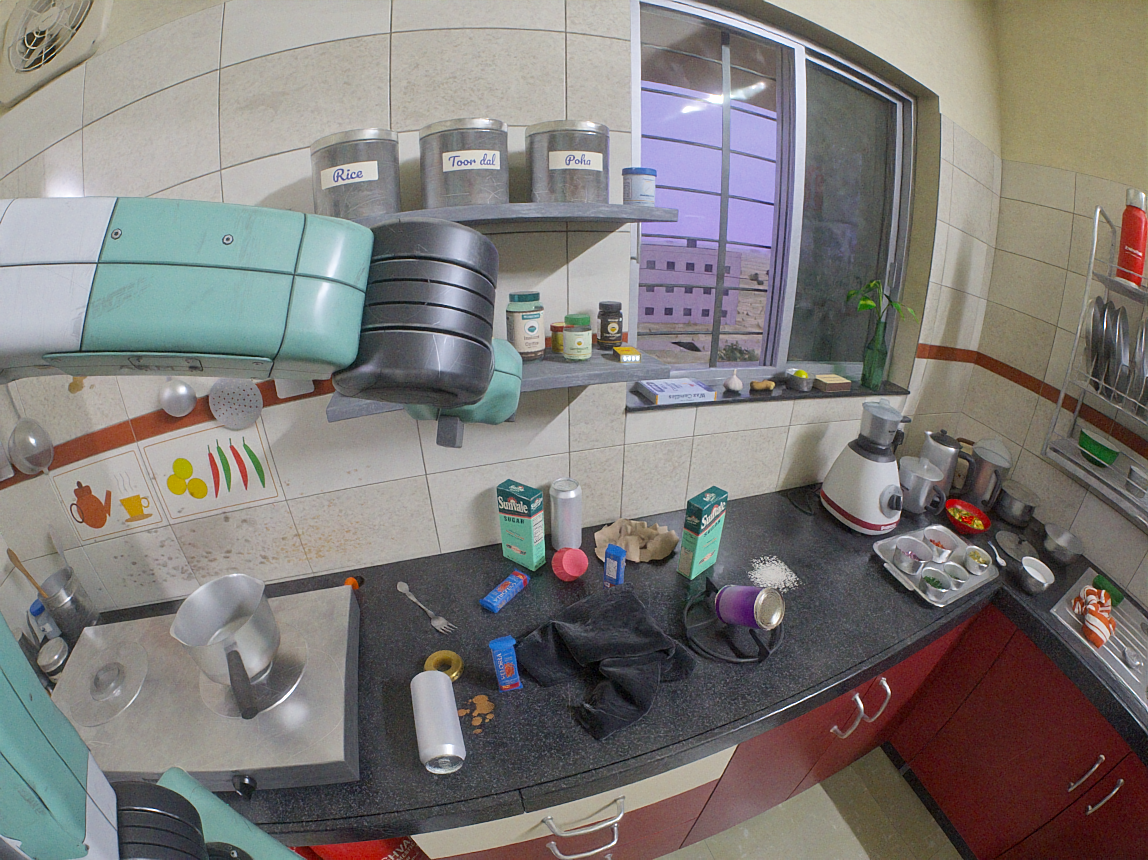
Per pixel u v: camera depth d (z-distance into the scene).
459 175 0.518
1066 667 0.673
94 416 0.601
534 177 0.581
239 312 0.125
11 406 0.487
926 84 0.677
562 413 0.945
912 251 1.049
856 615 0.846
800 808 1.235
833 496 1.118
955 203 0.902
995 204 0.931
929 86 0.680
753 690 0.719
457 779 0.595
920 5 0.516
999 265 1.038
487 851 0.712
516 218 0.567
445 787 0.583
